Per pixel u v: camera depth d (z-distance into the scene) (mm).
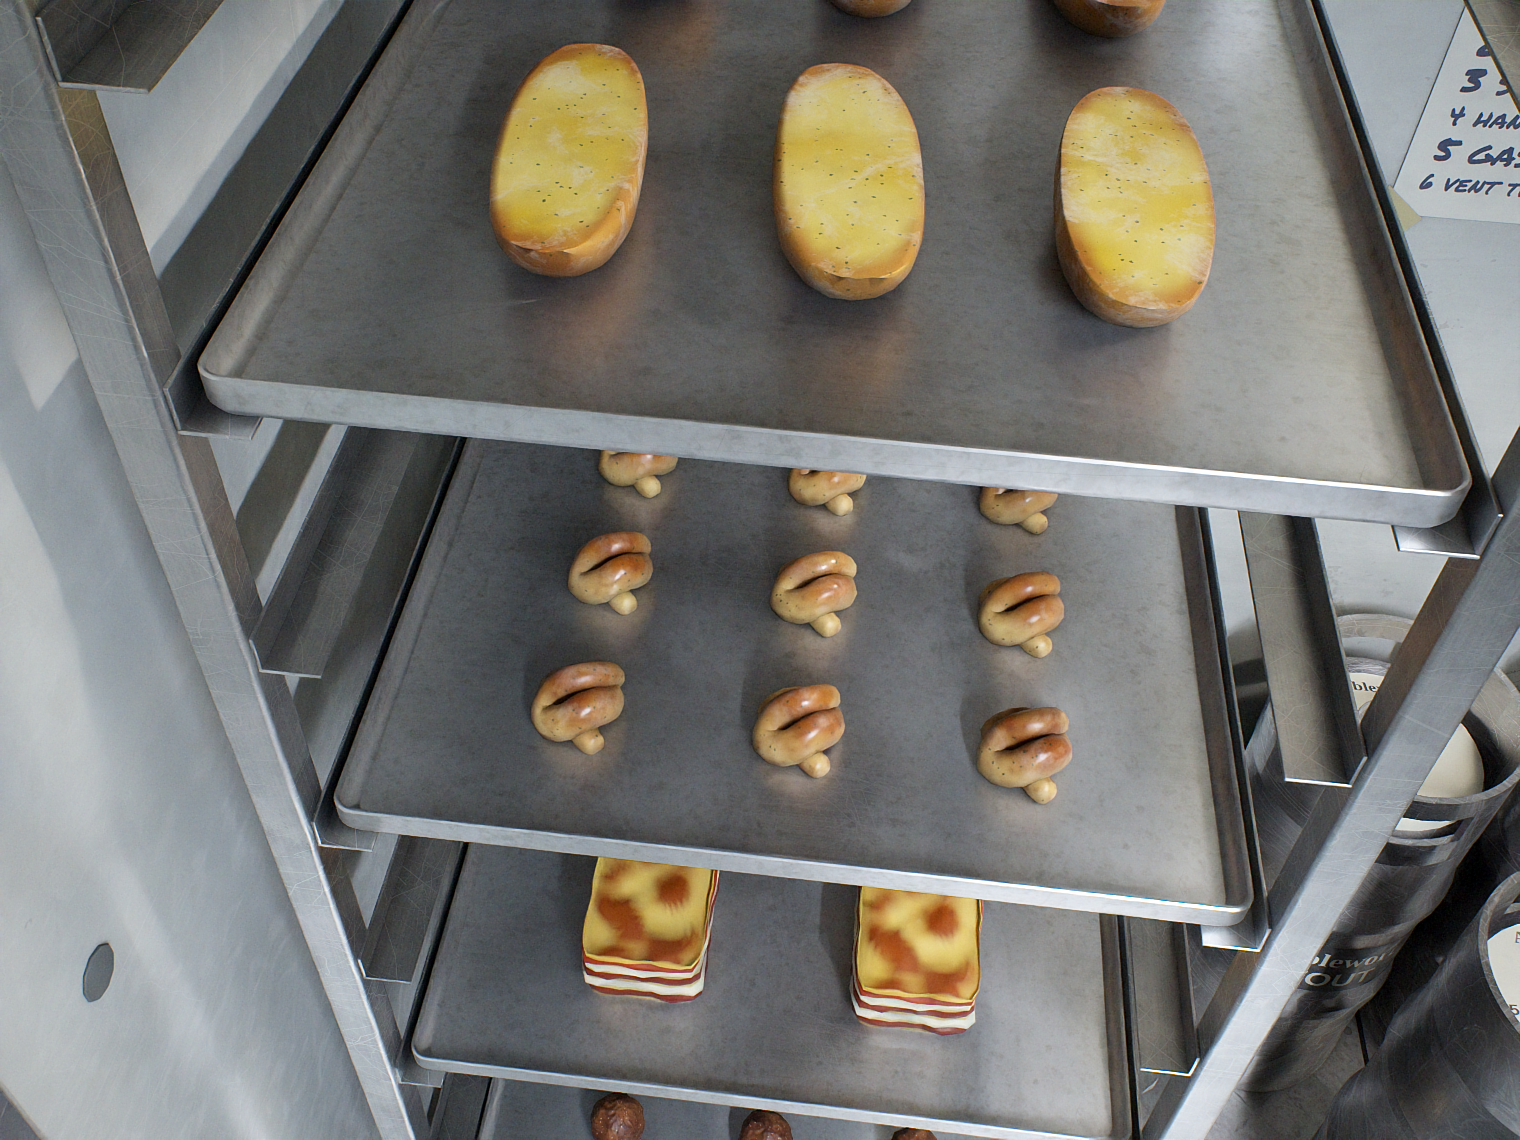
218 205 699
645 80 719
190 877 744
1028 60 743
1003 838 745
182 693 713
